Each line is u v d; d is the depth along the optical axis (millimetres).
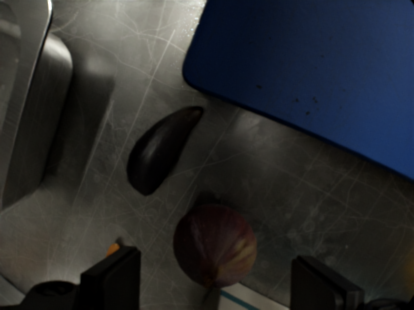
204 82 142
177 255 147
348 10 116
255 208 161
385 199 137
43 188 209
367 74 117
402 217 134
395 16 108
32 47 118
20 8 118
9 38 197
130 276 87
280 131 151
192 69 143
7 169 133
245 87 136
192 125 157
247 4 130
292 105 131
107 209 193
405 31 108
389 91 115
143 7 165
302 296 77
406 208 133
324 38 121
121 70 175
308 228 153
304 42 125
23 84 122
